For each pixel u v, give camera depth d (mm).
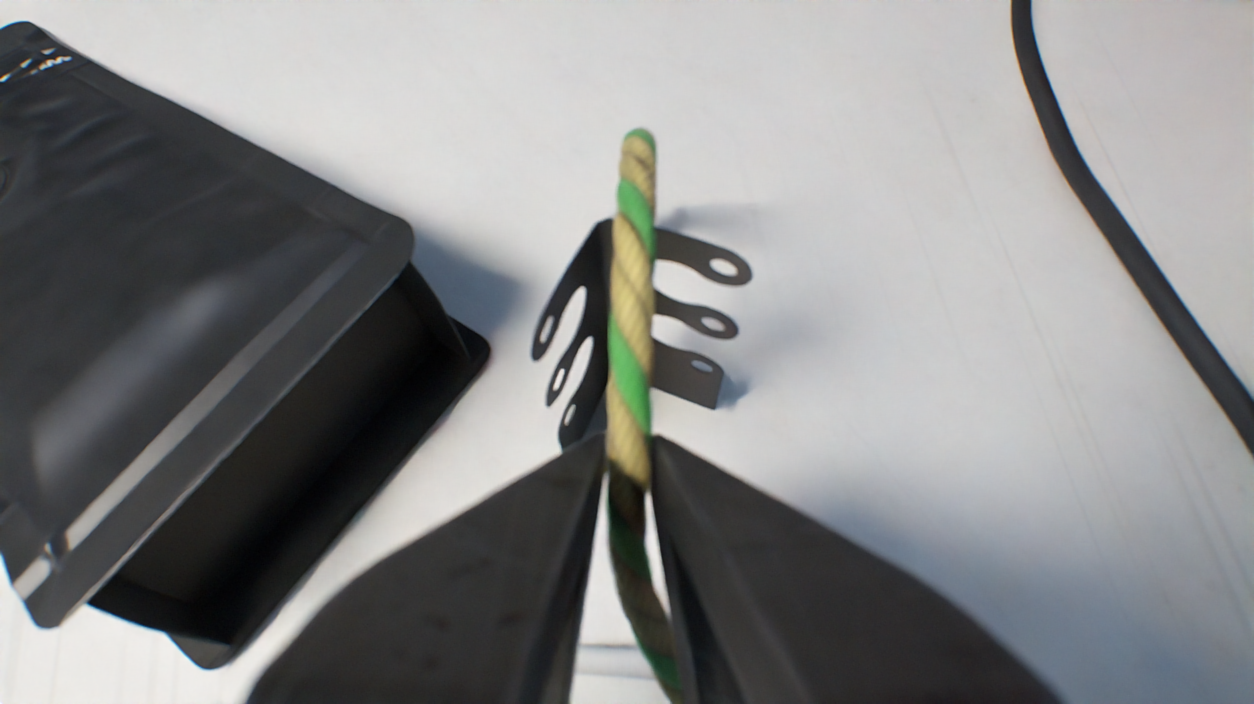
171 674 183
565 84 252
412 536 195
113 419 161
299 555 193
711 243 139
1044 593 187
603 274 163
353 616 68
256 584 191
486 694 59
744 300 220
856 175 236
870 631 69
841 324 216
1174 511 194
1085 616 185
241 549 190
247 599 189
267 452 179
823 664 64
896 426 204
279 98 252
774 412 207
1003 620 185
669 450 121
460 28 263
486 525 89
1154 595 187
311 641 64
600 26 262
